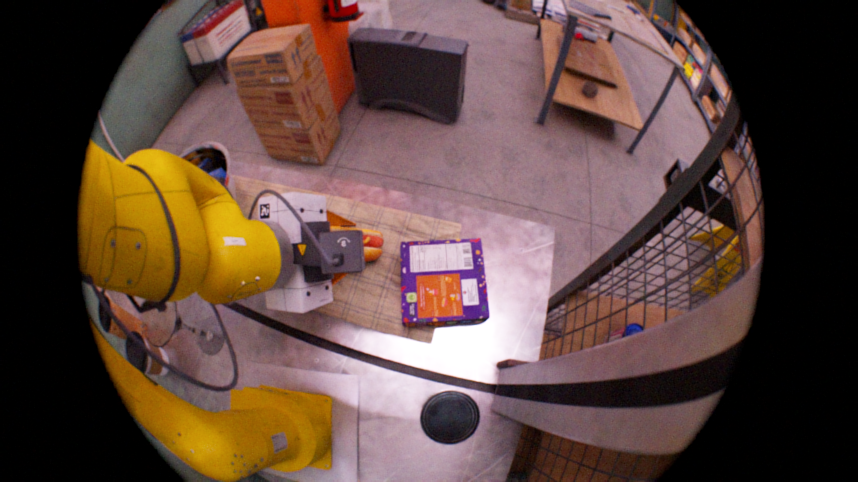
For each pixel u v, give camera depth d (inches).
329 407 16.03
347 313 19.21
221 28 67.51
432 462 14.92
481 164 62.80
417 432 15.85
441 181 60.93
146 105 62.17
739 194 6.47
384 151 64.62
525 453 35.31
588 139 66.80
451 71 55.89
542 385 9.93
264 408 12.68
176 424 6.03
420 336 18.53
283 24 43.76
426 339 18.44
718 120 67.78
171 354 17.16
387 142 65.77
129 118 55.72
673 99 80.07
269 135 56.98
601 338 23.78
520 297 19.55
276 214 13.26
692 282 49.47
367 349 18.22
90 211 2.70
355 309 19.33
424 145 65.20
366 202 22.90
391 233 21.69
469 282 18.51
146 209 4.83
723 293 2.80
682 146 68.29
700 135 72.22
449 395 15.85
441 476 14.44
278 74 42.97
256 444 8.65
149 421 5.49
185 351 17.44
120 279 4.13
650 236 16.69
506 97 72.78
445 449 15.31
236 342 18.11
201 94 81.15
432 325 18.69
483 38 87.31
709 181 10.66
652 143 67.62
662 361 4.04
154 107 66.60
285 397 13.82
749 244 5.52
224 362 17.39
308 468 14.17
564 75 65.46
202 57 72.77
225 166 21.20
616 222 56.51
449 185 60.49
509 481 30.85
